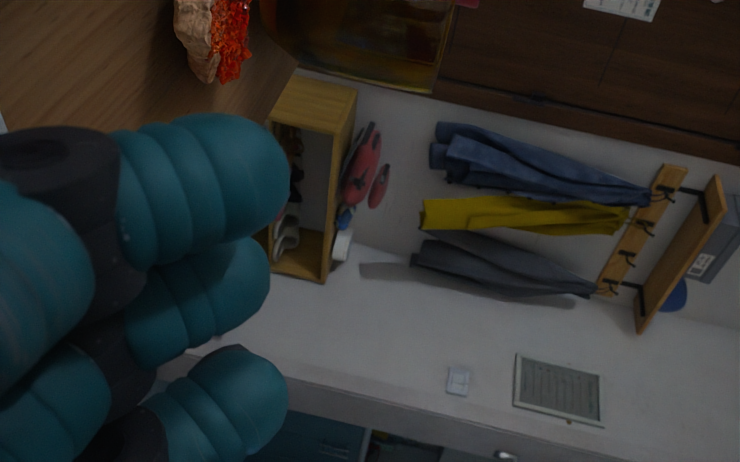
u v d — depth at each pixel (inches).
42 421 2.46
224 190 2.52
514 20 82.58
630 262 105.95
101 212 2.24
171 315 2.96
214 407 3.30
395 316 105.30
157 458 3.06
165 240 2.44
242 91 12.32
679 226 100.18
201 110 10.51
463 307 108.63
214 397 3.32
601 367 104.13
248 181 2.56
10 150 2.25
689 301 110.65
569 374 101.93
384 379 96.89
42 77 6.27
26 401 2.44
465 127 91.71
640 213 98.83
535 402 97.55
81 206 2.17
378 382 95.88
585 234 102.47
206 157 2.49
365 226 112.08
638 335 109.80
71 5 6.44
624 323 111.20
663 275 102.00
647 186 96.19
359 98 94.52
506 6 81.55
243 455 3.41
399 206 107.46
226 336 98.29
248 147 2.58
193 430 3.22
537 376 100.81
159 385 103.54
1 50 5.59
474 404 95.64
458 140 90.26
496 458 99.15
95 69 7.17
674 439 96.97
